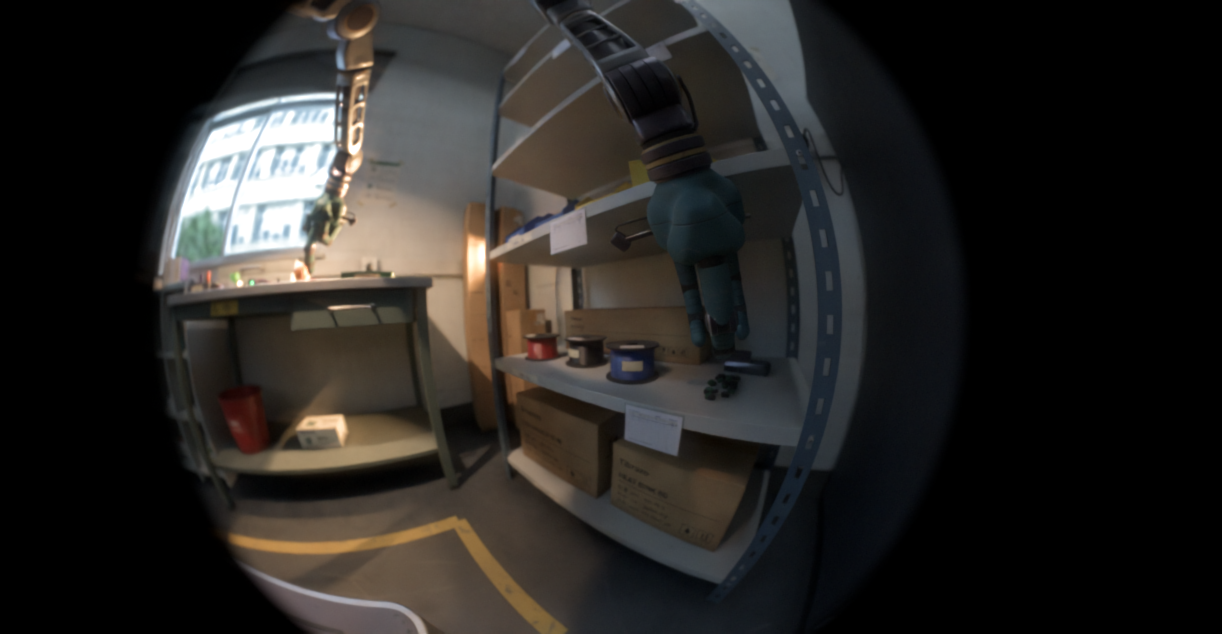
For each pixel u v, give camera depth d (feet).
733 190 0.645
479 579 1.014
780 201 0.856
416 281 2.079
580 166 2.477
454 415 4.040
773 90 0.439
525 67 2.335
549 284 4.169
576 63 1.684
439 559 1.134
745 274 1.887
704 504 1.011
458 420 4.085
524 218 4.685
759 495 1.214
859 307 0.945
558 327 4.047
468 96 3.973
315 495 1.191
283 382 1.870
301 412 2.044
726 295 0.728
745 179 0.753
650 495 1.343
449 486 2.223
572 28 0.685
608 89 0.591
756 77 0.469
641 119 0.635
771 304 1.698
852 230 0.917
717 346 0.868
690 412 0.989
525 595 0.906
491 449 3.257
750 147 1.524
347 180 1.436
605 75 0.576
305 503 0.967
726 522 0.860
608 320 2.484
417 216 3.622
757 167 0.651
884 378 0.481
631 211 1.292
